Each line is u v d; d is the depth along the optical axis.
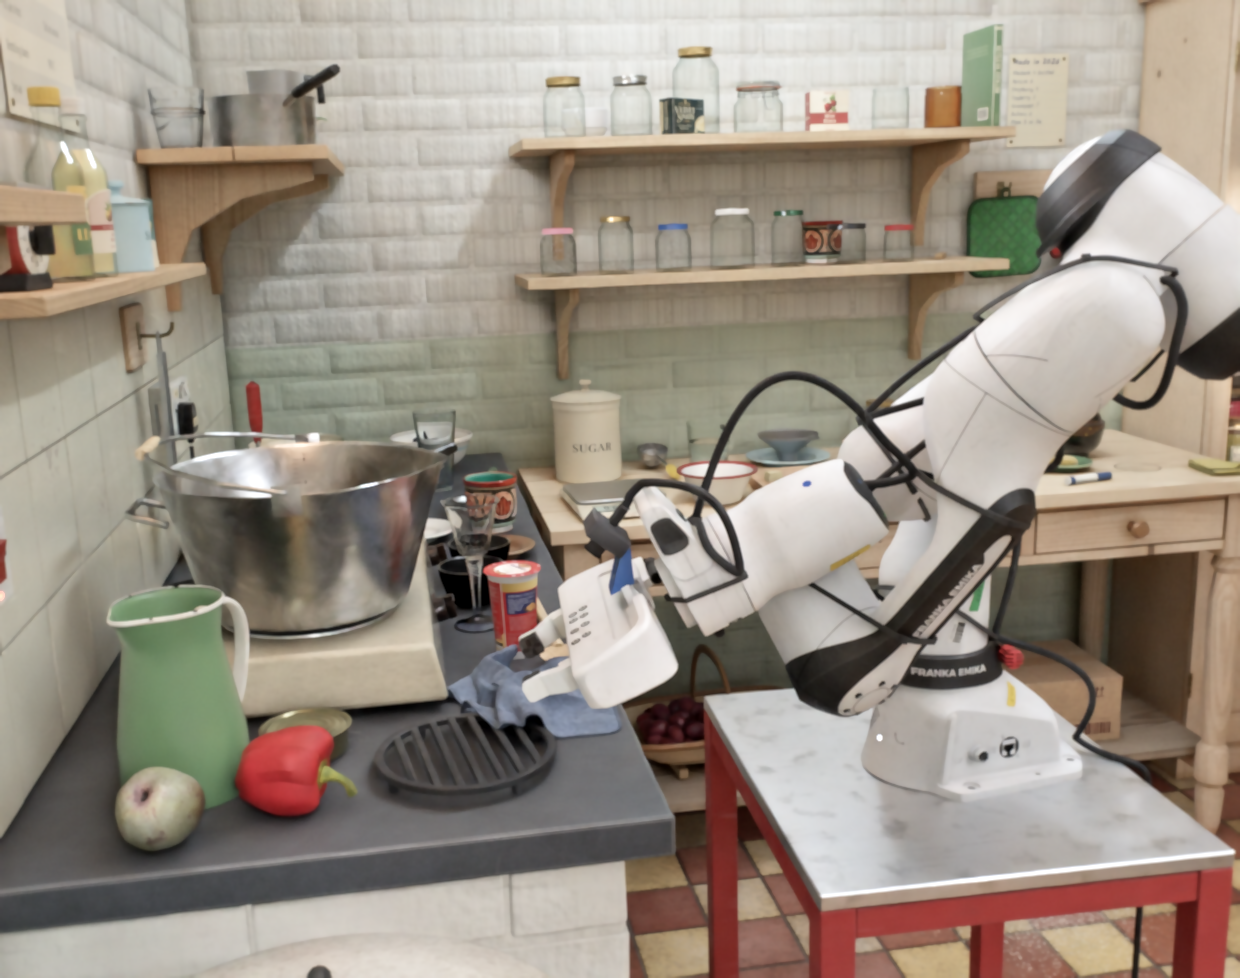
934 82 2.849
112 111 1.800
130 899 1.033
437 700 1.387
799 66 2.790
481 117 2.700
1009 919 1.088
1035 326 0.896
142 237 1.541
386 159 2.686
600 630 0.970
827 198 2.865
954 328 2.984
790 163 2.834
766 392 2.939
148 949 1.057
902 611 0.971
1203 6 2.687
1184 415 2.851
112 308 1.665
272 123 2.000
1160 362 2.928
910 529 1.271
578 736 1.275
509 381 2.833
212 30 2.575
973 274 2.913
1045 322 0.891
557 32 2.689
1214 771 2.668
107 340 1.623
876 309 2.941
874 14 2.794
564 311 2.685
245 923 1.068
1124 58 2.912
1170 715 2.985
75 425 1.439
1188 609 2.888
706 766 1.511
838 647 0.994
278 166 2.048
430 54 2.656
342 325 2.744
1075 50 2.891
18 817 1.142
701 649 2.742
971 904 1.079
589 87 2.724
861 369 2.967
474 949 0.885
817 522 0.964
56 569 1.324
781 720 1.422
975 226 2.883
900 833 1.156
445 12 2.643
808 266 2.655
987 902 1.081
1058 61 2.883
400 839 1.076
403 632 1.374
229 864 1.045
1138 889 1.100
